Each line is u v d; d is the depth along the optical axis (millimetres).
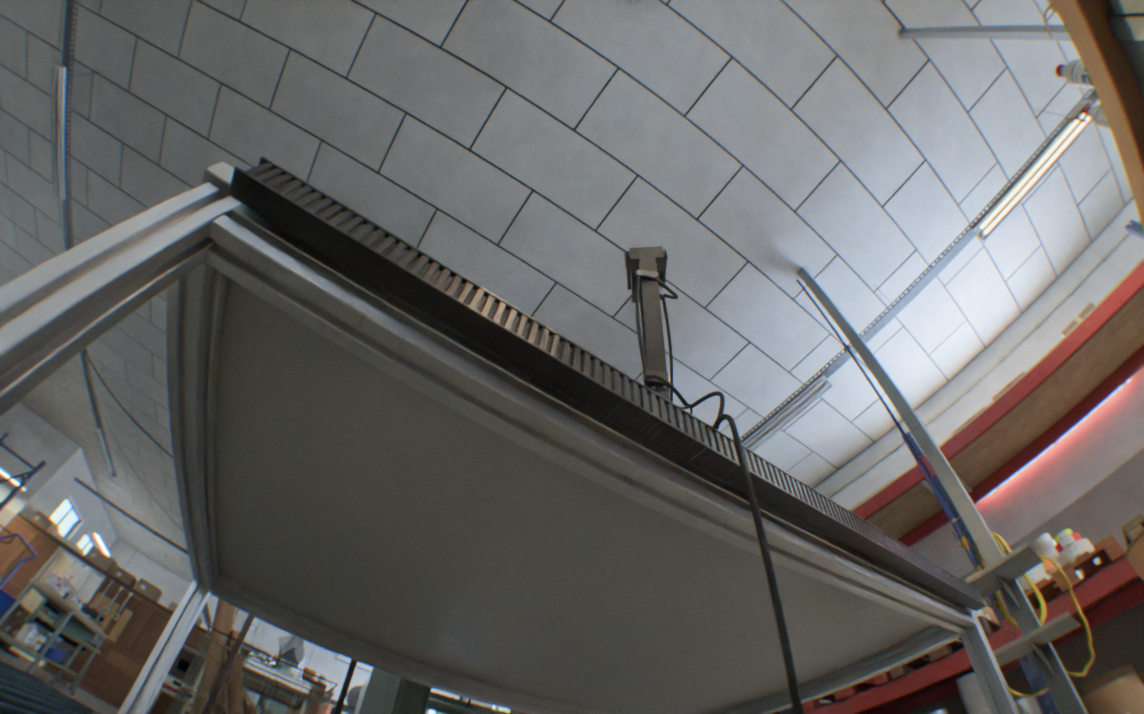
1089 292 3143
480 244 3932
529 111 3263
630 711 1254
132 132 3242
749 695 1136
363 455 557
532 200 3682
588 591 723
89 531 7908
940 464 1920
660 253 901
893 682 2489
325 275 387
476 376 408
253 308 435
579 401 455
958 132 2950
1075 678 1961
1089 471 2608
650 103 3173
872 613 787
